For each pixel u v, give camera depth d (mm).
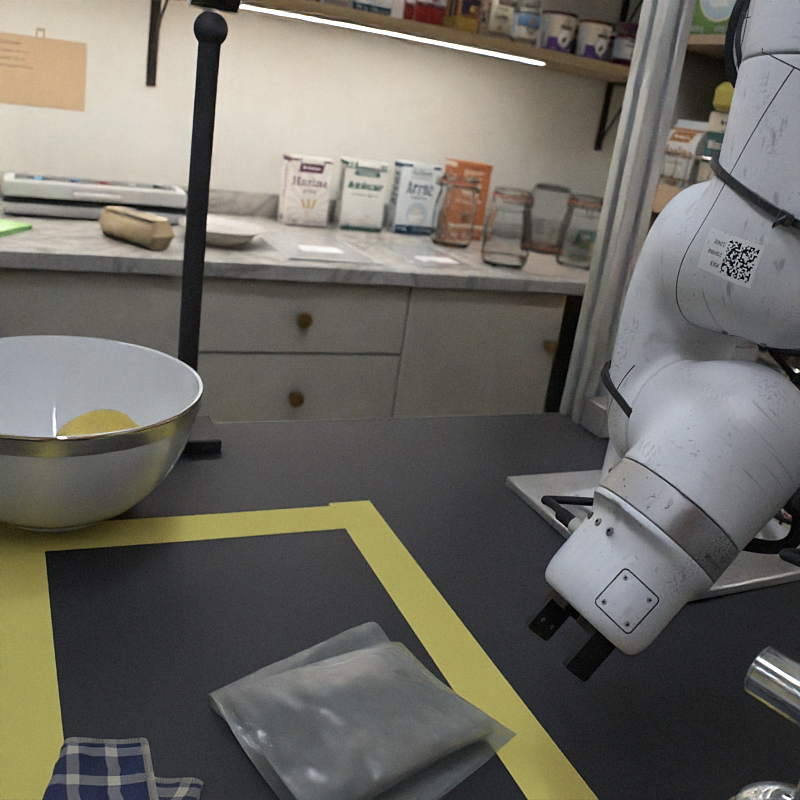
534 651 527
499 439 874
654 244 441
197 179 673
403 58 2089
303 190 1978
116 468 525
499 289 1758
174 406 655
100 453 510
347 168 2011
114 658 461
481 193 2174
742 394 397
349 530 642
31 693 423
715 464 390
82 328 1449
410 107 2142
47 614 487
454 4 1860
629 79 864
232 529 617
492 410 1887
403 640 519
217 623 507
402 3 2038
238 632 501
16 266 1350
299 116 2032
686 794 422
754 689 272
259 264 1524
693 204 423
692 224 415
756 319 387
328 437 812
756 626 591
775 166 372
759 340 399
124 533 588
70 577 527
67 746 383
